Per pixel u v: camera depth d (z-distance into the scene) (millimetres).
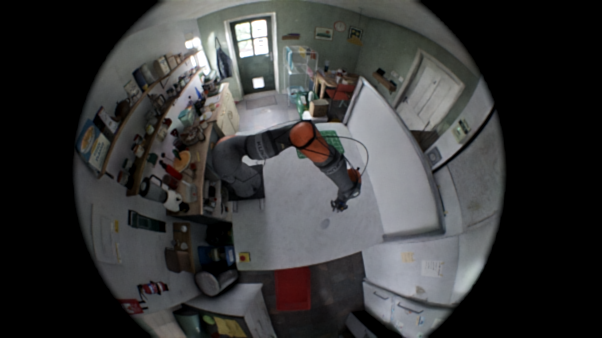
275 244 847
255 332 487
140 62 286
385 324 423
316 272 1371
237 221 914
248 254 777
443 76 514
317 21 1301
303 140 511
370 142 981
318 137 497
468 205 188
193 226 1203
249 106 2708
